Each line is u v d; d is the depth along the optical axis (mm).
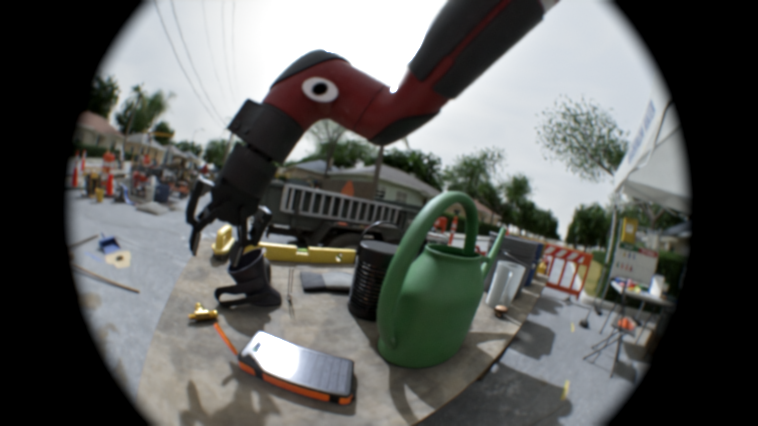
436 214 262
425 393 196
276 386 154
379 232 2445
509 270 519
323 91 286
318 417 124
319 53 198
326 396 157
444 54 144
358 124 241
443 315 256
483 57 134
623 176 782
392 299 240
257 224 269
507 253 637
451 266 282
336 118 245
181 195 3710
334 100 212
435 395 190
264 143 199
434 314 256
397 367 261
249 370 153
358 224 2544
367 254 410
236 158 191
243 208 223
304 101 208
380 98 221
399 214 2819
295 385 155
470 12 96
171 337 112
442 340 260
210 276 342
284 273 536
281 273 529
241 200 224
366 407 160
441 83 171
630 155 533
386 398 183
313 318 363
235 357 169
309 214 2096
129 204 1412
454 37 125
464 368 255
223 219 209
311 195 2156
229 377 126
